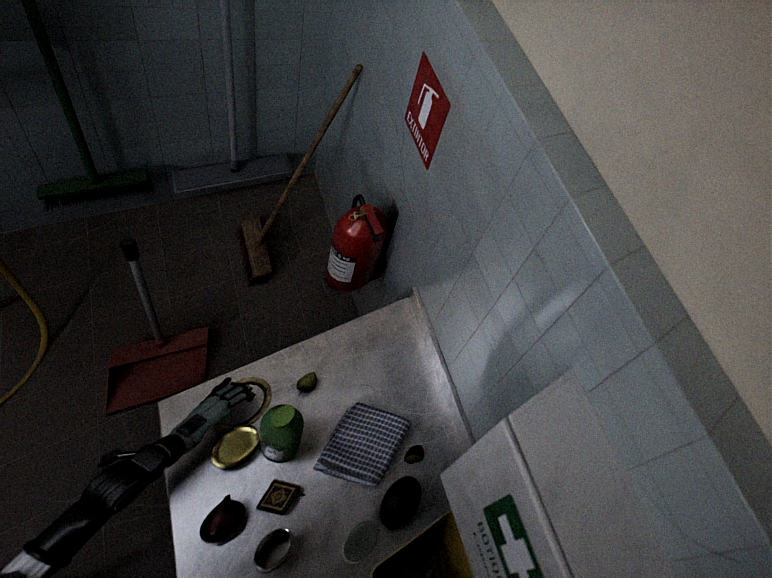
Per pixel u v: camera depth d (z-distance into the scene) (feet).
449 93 3.768
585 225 2.674
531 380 3.357
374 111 5.250
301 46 6.129
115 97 5.248
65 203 5.534
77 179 5.562
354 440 3.884
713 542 2.239
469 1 3.577
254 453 3.668
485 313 3.781
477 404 4.130
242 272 6.645
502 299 3.533
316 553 3.487
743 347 2.379
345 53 5.815
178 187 6.258
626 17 2.693
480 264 3.737
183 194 6.829
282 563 3.373
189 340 5.695
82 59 4.778
